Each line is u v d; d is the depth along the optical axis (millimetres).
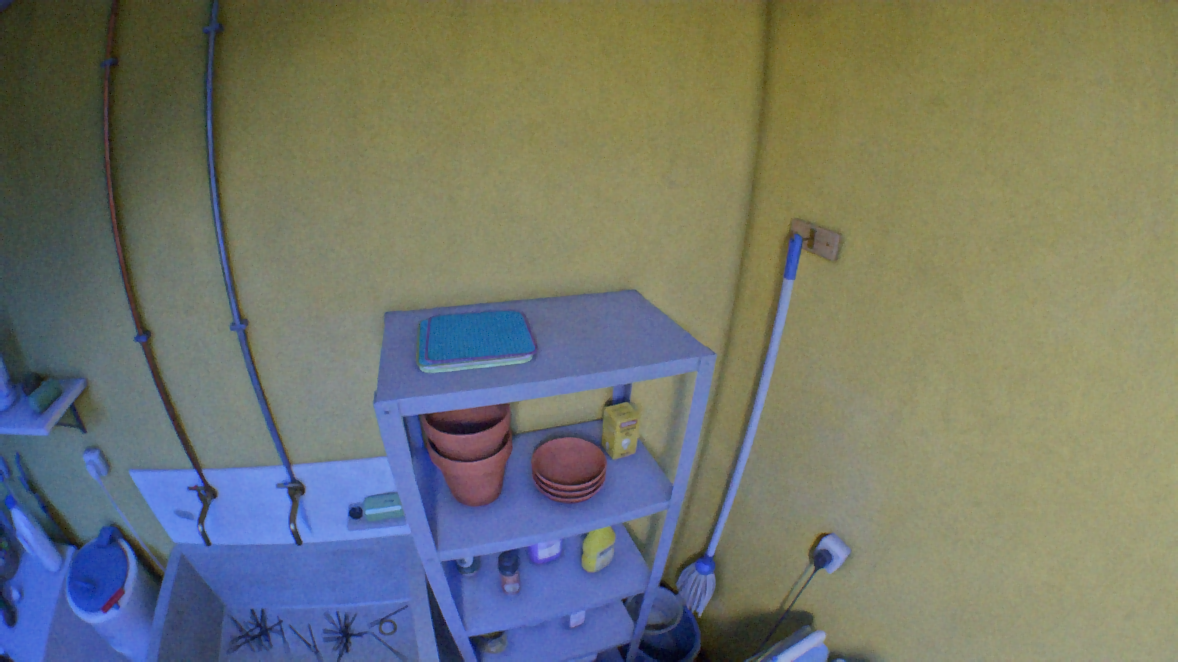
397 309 857
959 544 550
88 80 366
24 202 347
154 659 436
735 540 1236
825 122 803
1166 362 218
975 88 473
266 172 648
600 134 869
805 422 959
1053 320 413
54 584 375
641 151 917
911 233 659
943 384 617
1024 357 465
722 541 1303
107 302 557
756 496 1139
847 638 775
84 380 557
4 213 307
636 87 853
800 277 945
